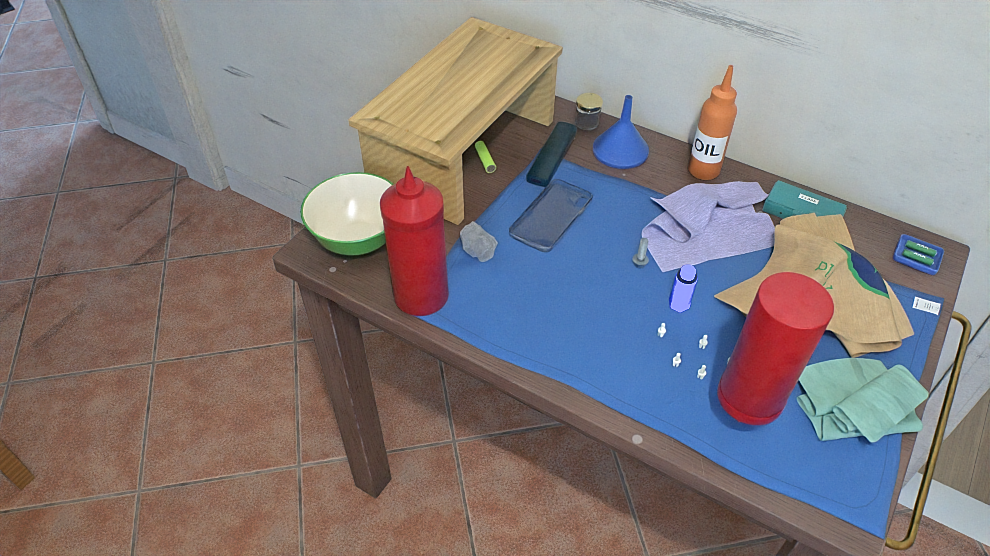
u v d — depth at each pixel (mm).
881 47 1091
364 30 1636
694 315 1098
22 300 2108
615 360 1047
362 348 1379
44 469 1776
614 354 1053
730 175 1293
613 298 1118
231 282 2150
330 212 1198
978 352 1314
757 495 920
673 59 1286
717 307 1108
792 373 840
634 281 1139
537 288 1131
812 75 1174
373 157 1219
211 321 2060
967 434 1832
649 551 1652
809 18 1120
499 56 1271
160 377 1943
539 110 1364
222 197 2375
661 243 1187
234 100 2080
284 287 2137
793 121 1242
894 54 1088
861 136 1196
